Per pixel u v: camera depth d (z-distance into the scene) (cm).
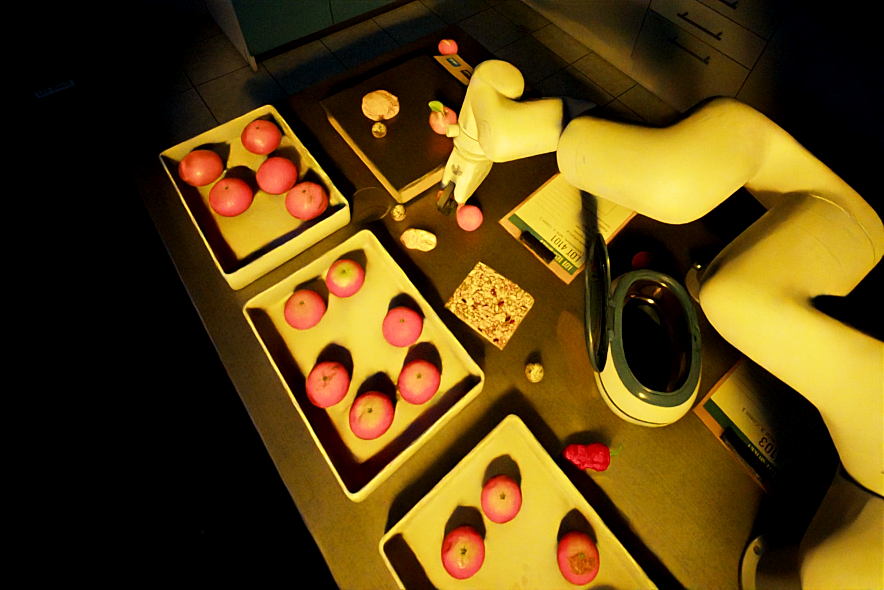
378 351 73.5
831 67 174.1
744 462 67.9
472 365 69.8
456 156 76.9
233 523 124.4
